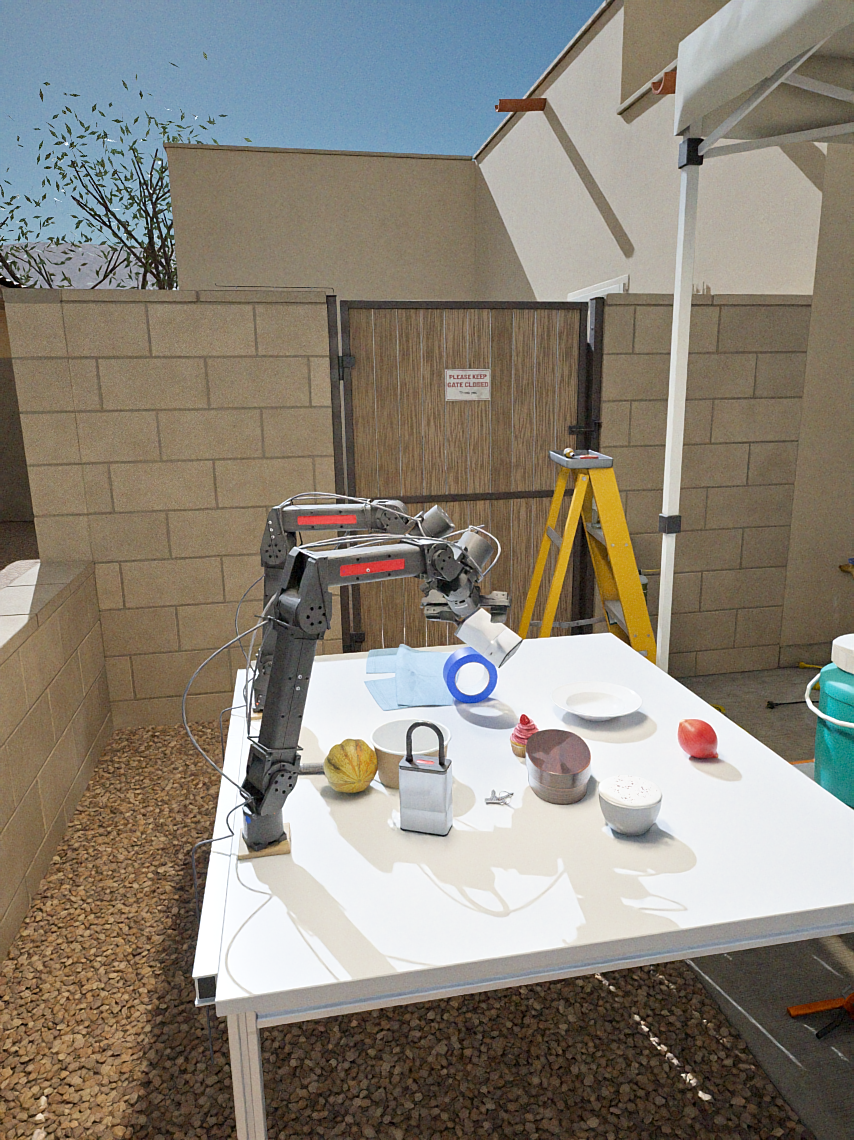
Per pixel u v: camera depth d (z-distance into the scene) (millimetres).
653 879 1123
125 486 3138
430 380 3329
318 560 1150
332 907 1073
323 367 3186
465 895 1094
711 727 1468
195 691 3385
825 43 1921
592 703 1726
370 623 3521
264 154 8513
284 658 1174
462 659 1729
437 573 1309
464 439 3416
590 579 3659
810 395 3648
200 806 2711
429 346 3296
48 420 3027
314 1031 1760
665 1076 1636
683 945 1040
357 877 1138
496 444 3450
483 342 3337
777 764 1456
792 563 3834
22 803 2206
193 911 2175
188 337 3060
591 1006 1813
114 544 3181
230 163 8467
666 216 4776
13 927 2087
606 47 5451
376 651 2107
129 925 2114
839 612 3953
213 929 1038
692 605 3776
